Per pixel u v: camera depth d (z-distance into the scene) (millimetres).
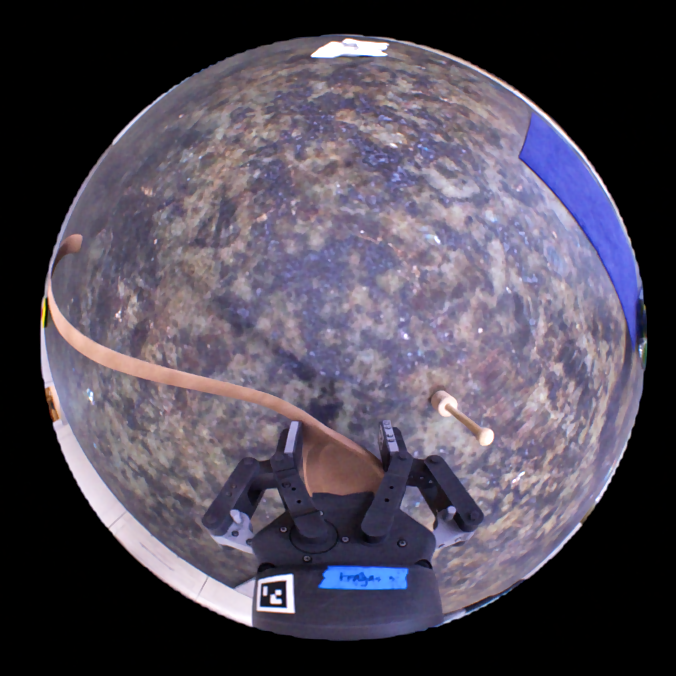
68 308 268
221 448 270
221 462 271
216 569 287
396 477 123
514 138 240
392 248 255
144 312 264
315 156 251
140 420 271
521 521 271
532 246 251
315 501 114
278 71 240
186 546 285
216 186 254
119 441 275
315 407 265
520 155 239
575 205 239
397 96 242
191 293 261
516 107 231
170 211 257
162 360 266
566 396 259
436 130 245
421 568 62
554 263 251
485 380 260
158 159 252
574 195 238
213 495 274
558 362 257
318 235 256
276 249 257
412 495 268
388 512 99
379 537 86
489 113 238
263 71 239
